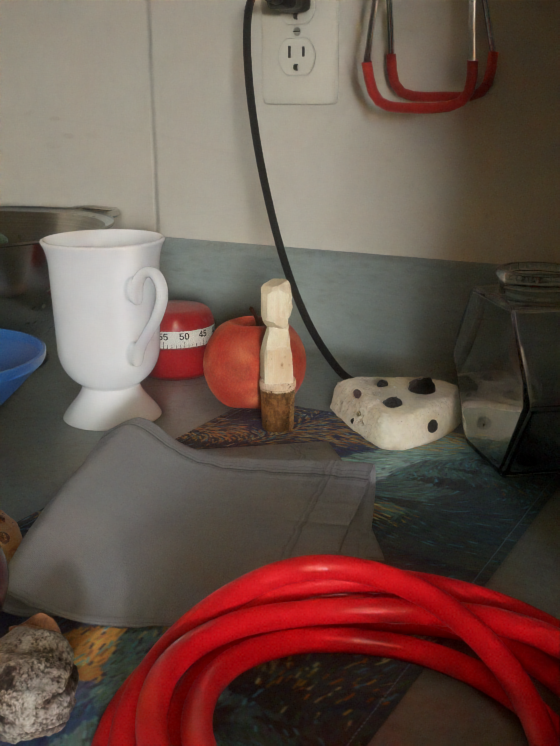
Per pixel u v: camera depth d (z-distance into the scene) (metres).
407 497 0.548
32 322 0.751
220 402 0.716
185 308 0.766
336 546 0.471
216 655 0.364
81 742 0.346
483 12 0.729
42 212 0.888
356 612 0.387
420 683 0.380
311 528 0.490
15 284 0.712
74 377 0.659
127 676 0.384
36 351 0.621
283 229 0.856
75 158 0.948
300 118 0.822
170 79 0.874
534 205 0.746
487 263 0.772
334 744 0.344
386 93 0.780
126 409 0.665
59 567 0.441
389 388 0.654
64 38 0.919
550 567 0.470
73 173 0.954
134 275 0.624
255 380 0.672
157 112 0.890
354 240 0.826
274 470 0.558
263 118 0.839
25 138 0.972
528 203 0.747
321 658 0.395
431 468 0.589
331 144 0.814
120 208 0.937
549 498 0.545
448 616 0.371
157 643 0.354
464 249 0.781
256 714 0.360
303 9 0.782
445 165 0.772
